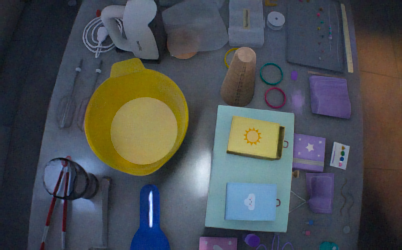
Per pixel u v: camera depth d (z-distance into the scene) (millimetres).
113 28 696
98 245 665
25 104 1742
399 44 1846
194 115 755
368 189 1569
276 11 842
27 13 1952
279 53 802
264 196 509
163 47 774
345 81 769
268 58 798
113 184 708
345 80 770
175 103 696
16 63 1830
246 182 543
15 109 1734
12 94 1764
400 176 1582
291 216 682
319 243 660
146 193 697
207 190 703
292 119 575
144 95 728
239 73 618
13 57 1845
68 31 1887
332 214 679
